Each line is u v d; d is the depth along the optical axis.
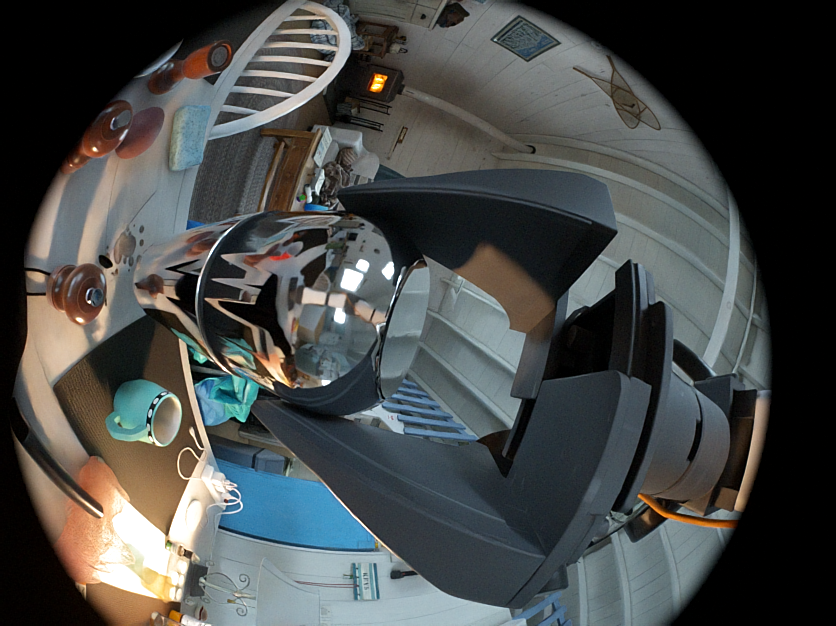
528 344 0.112
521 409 0.109
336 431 0.058
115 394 0.165
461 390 3.704
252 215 0.055
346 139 1.695
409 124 2.236
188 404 0.404
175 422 0.251
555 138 1.595
